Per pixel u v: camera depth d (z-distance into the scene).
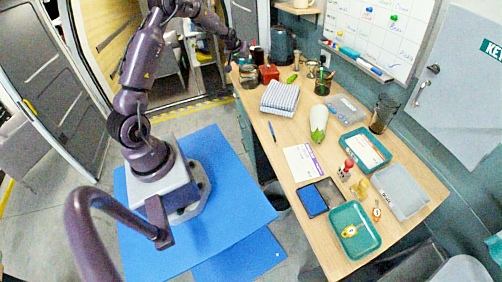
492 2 0.229
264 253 1.108
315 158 0.611
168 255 0.441
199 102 2.376
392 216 0.446
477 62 0.282
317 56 1.056
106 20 2.166
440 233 0.512
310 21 1.005
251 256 1.096
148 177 0.409
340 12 0.741
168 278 0.396
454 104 0.366
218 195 0.582
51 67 1.089
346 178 0.523
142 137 0.365
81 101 1.487
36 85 0.913
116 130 0.324
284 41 1.014
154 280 0.388
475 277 0.246
